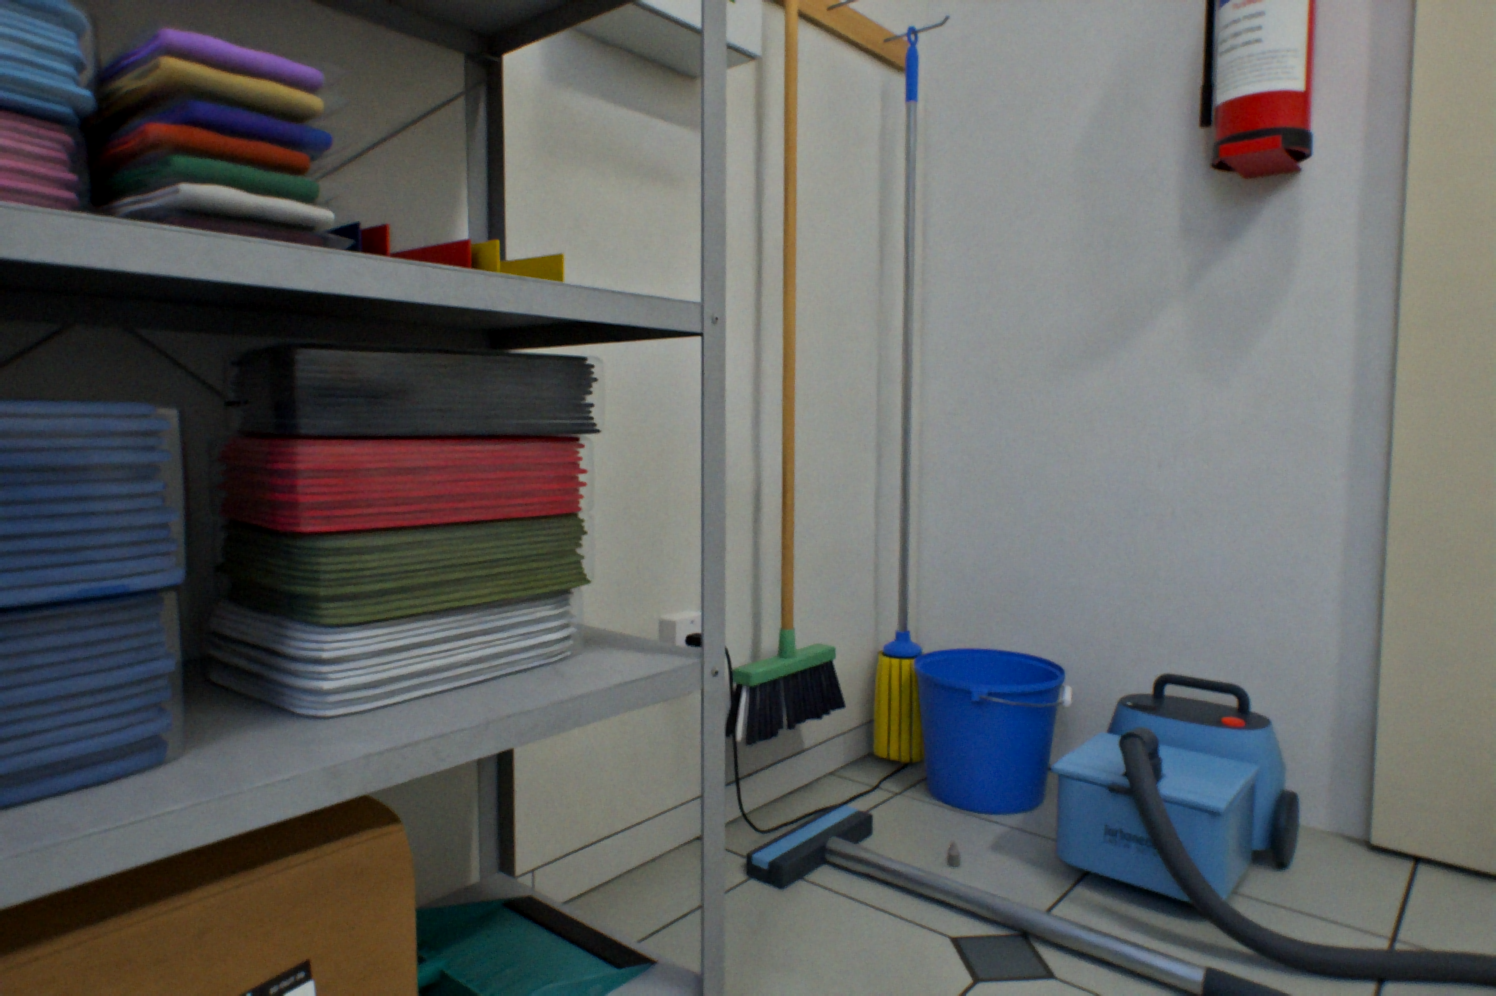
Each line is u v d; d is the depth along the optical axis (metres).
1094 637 1.932
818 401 1.862
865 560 2.021
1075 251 1.914
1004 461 2.037
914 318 2.125
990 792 1.741
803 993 1.201
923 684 1.812
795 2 1.594
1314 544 1.671
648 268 1.495
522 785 1.358
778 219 1.738
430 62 1.192
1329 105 1.620
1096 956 1.265
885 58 1.957
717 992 1.057
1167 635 1.840
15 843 0.570
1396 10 1.553
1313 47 1.542
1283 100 1.529
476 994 0.971
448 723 0.798
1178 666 1.830
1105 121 1.862
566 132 1.359
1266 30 1.528
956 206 2.077
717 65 0.981
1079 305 1.915
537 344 1.211
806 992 1.204
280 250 0.658
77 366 0.922
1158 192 1.806
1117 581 1.896
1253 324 1.714
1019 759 1.732
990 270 2.034
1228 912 1.268
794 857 1.491
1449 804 1.527
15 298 0.878
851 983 1.223
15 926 0.623
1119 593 1.895
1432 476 1.518
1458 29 1.466
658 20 1.324
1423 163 1.504
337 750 0.732
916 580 2.191
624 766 1.510
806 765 1.883
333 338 1.109
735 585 1.697
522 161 1.304
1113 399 1.882
